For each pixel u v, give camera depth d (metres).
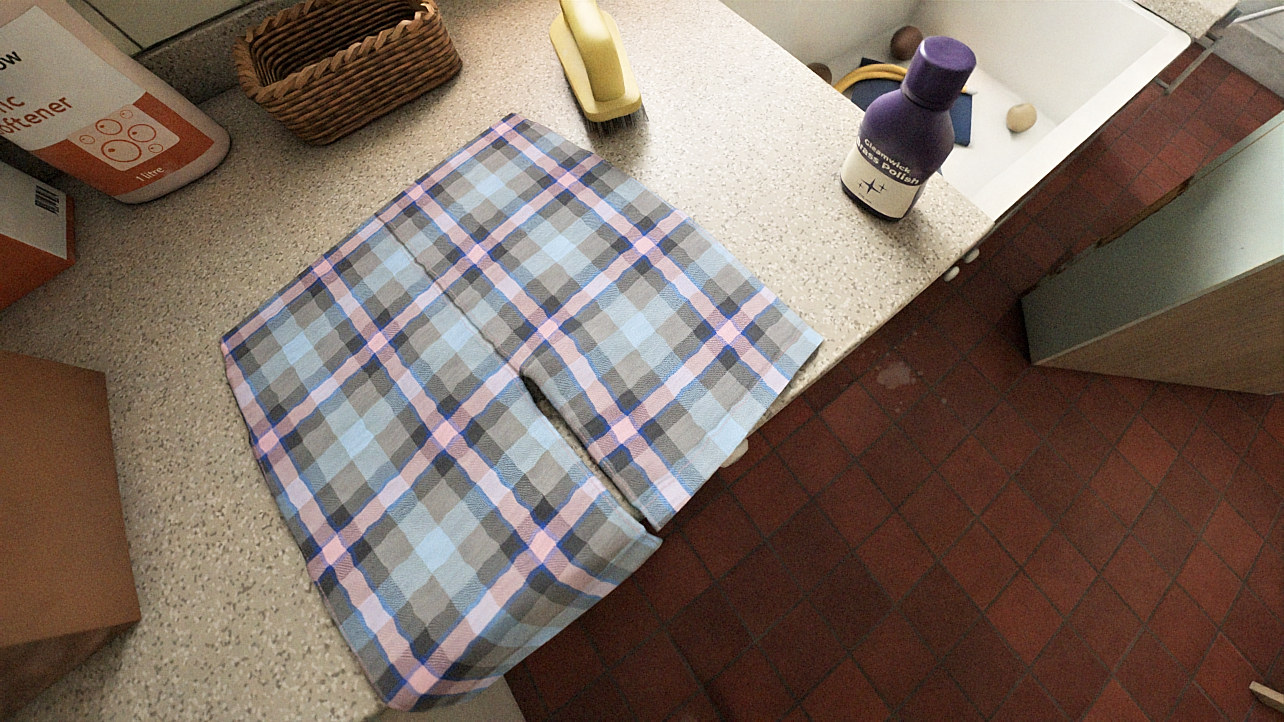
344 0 0.377
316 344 0.277
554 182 0.338
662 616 0.926
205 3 0.352
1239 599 0.909
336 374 0.268
